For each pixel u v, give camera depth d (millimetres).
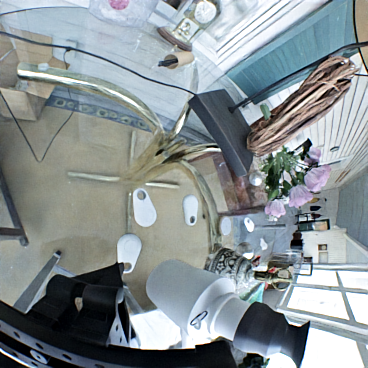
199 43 531
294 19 250
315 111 123
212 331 75
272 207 336
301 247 3403
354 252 1782
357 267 870
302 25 247
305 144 1065
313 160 281
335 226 4025
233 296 98
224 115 311
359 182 2020
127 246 144
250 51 514
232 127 321
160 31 303
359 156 1347
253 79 696
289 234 3833
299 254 2637
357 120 685
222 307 86
